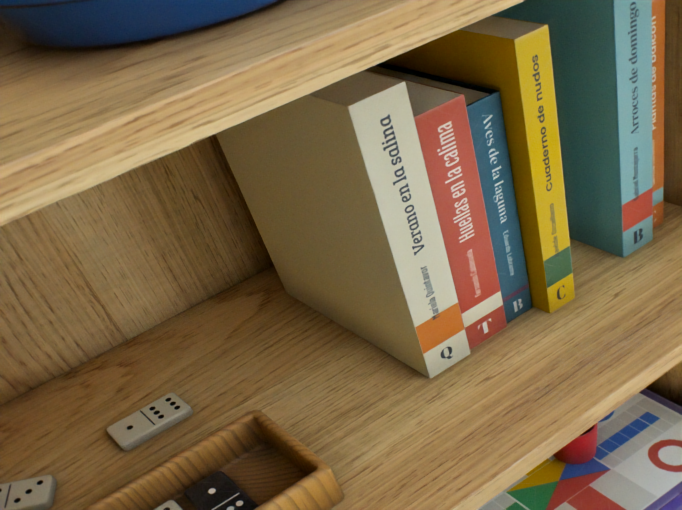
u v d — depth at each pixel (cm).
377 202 41.2
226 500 44.3
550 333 52.4
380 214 41.7
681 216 60.3
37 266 53.4
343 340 55.6
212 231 60.1
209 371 55.5
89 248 55.0
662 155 55.8
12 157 21.3
